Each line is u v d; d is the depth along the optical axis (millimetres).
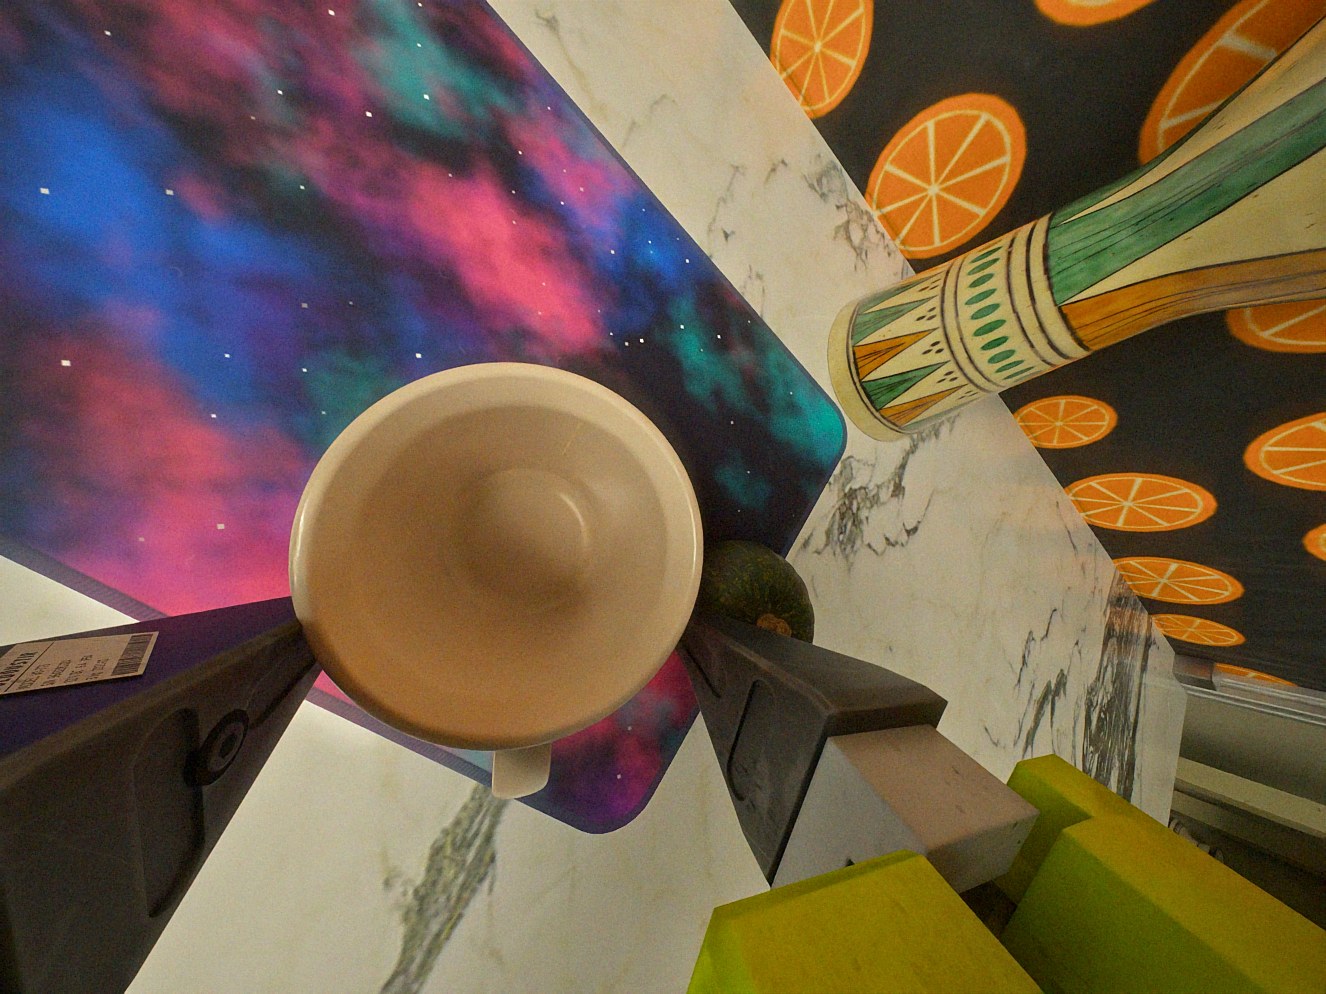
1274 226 109
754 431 211
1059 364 176
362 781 134
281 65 136
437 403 67
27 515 106
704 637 83
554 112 176
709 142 214
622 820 168
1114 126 186
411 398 63
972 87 201
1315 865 727
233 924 119
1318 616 317
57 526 108
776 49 231
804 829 51
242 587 123
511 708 71
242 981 119
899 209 259
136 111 120
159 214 121
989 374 187
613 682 77
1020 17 177
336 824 131
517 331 163
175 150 123
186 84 125
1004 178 220
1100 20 167
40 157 111
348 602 62
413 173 150
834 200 253
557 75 180
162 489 117
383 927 134
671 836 179
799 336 233
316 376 134
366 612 65
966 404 214
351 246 141
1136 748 386
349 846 132
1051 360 172
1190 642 417
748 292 219
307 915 126
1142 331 154
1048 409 308
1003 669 299
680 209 203
